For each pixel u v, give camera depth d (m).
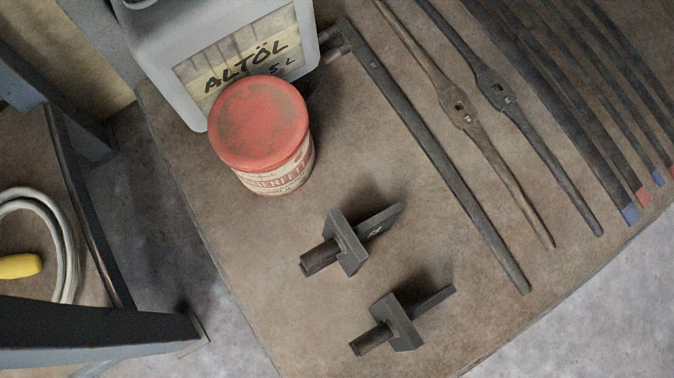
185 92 0.481
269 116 0.470
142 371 0.659
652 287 0.688
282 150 0.458
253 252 0.549
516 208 0.561
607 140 0.581
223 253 0.549
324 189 0.569
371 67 0.597
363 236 0.499
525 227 0.555
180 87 0.468
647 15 0.648
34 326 0.290
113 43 0.519
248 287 0.538
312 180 0.573
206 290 0.696
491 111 0.597
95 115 0.749
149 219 0.727
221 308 0.689
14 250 0.487
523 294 0.523
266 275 0.541
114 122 0.776
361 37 0.627
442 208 0.562
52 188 0.509
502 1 0.641
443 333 0.522
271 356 0.521
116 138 0.767
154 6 0.402
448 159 0.579
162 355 0.667
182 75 0.453
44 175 0.514
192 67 0.452
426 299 0.479
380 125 0.592
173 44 0.406
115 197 0.737
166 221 0.726
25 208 0.502
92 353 0.377
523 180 0.571
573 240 0.549
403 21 0.635
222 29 0.429
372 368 0.512
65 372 0.448
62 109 0.588
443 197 0.566
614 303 0.683
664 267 0.696
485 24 0.627
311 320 0.527
